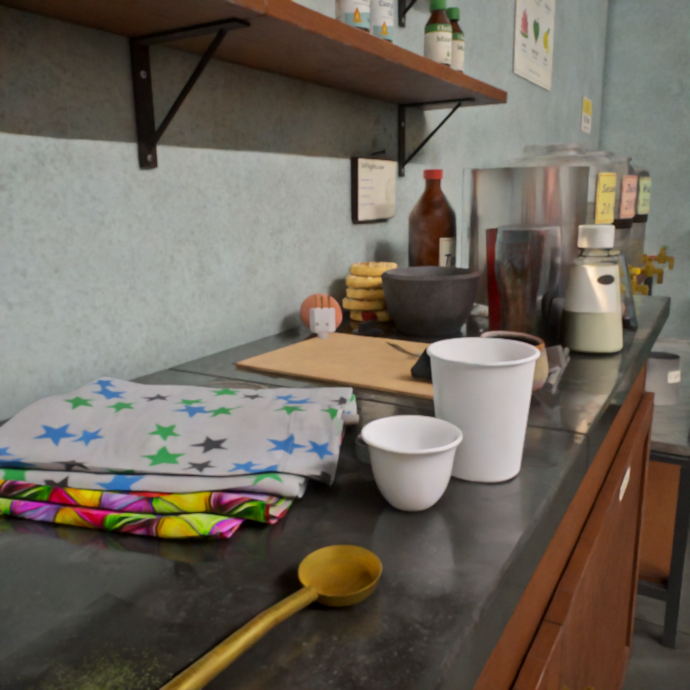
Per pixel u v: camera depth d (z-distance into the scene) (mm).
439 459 407
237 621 322
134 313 761
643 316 1077
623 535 1108
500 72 1795
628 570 1263
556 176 1016
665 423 1686
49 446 496
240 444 503
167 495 439
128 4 592
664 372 1815
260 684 280
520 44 1907
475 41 1610
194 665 274
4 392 631
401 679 281
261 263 959
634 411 1192
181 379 756
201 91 819
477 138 1690
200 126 824
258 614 327
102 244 713
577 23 2514
